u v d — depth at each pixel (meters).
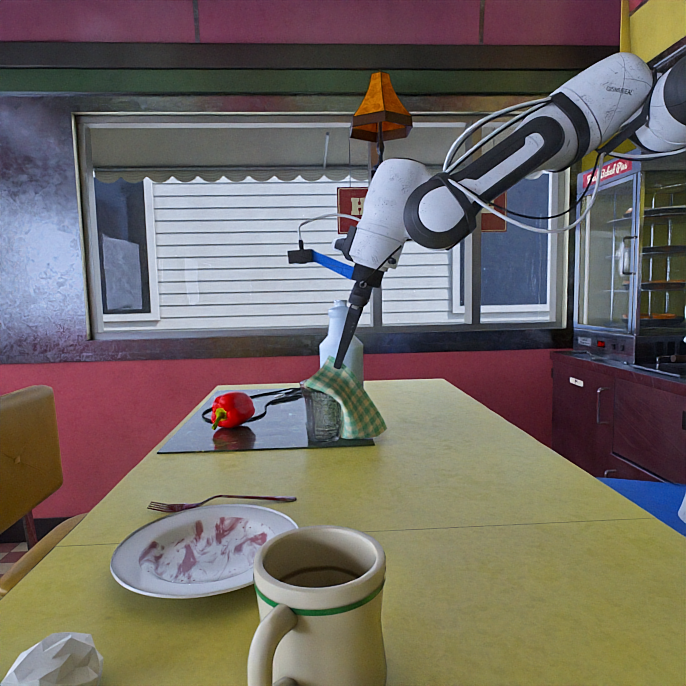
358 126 2.347
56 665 0.326
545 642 0.387
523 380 2.606
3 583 0.999
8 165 2.361
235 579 0.449
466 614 0.423
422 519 0.600
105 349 2.469
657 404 1.744
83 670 0.335
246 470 0.780
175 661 0.376
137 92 2.345
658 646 0.381
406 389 1.395
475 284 2.543
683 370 1.777
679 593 0.445
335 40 2.372
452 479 0.725
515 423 2.626
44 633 0.410
